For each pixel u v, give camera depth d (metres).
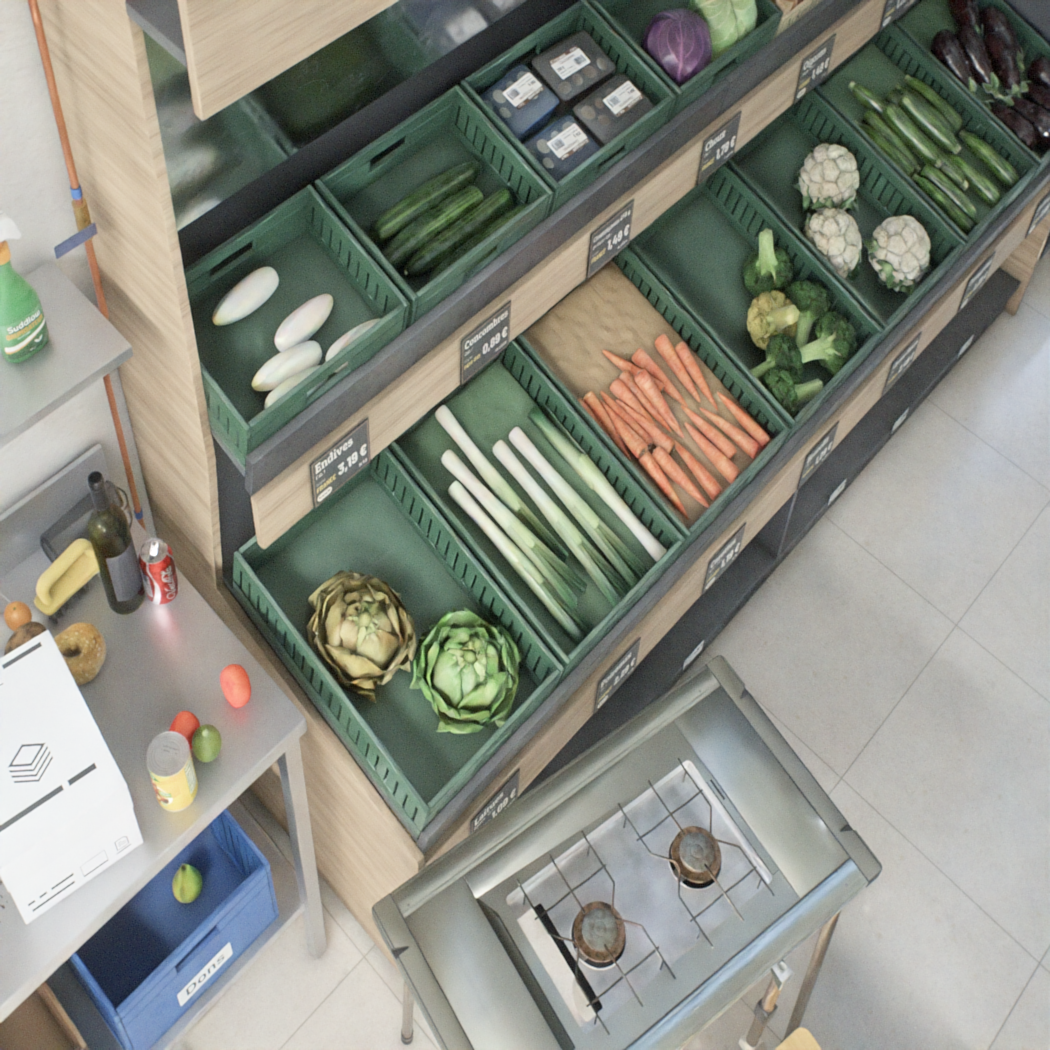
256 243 2.401
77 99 2.002
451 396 2.895
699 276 3.266
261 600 2.543
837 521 3.799
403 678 2.624
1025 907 3.149
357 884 2.903
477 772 2.536
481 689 2.515
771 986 2.340
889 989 3.021
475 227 2.552
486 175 2.672
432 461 2.809
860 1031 2.963
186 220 2.232
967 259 3.451
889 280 3.331
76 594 2.446
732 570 3.530
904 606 3.637
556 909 2.371
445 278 2.413
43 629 2.371
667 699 2.602
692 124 2.876
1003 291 4.207
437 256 2.507
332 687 2.459
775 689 3.467
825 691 3.470
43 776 2.055
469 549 2.671
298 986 2.967
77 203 2.086
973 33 3.723
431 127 2.636
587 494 2.857
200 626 2.436
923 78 3.704
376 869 2.734
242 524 2.620
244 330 2.381
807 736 3.390
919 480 3.901
